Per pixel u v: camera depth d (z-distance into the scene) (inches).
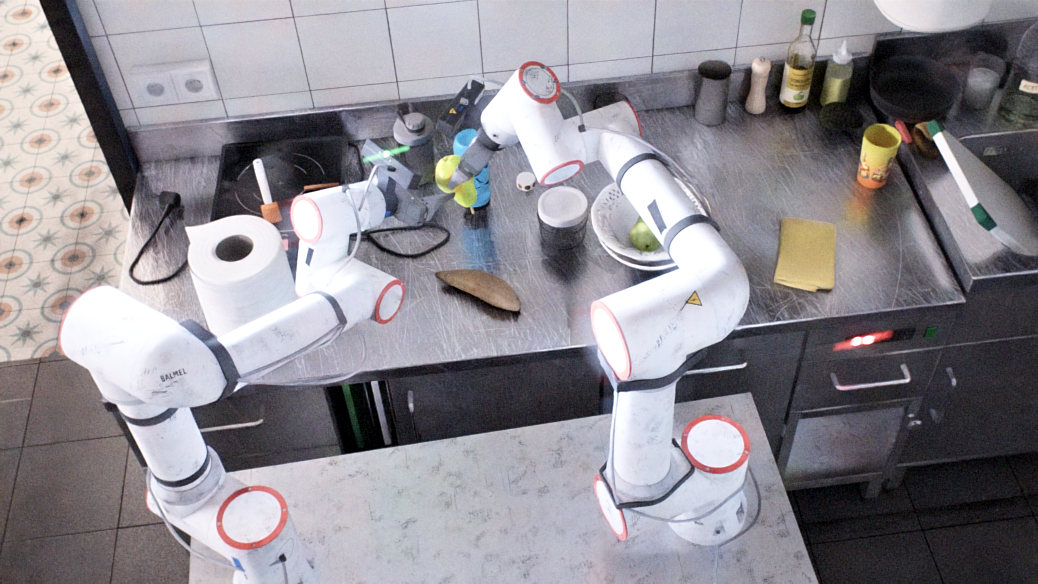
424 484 83.11
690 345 62.07
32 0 181.25
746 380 96.90
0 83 167.53
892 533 115.58
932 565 113.10
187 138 103.58
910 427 103.64
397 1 96.47
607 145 71.54
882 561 113.53
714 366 92.40
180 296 94.16
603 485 74.10
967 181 92.88
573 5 99.01
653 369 62.31
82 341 61.58
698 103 105.18
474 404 94.54
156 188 102.78
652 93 106.51
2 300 139.49
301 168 100.41
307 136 105.16
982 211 90.53
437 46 100.43
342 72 101.23
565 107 106.45
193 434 69.97
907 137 101.23
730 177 101.74
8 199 151.25
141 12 94.16
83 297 62.50
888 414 104.28
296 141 102.79
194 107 102.07
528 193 101.08
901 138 97.18
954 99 101.37
